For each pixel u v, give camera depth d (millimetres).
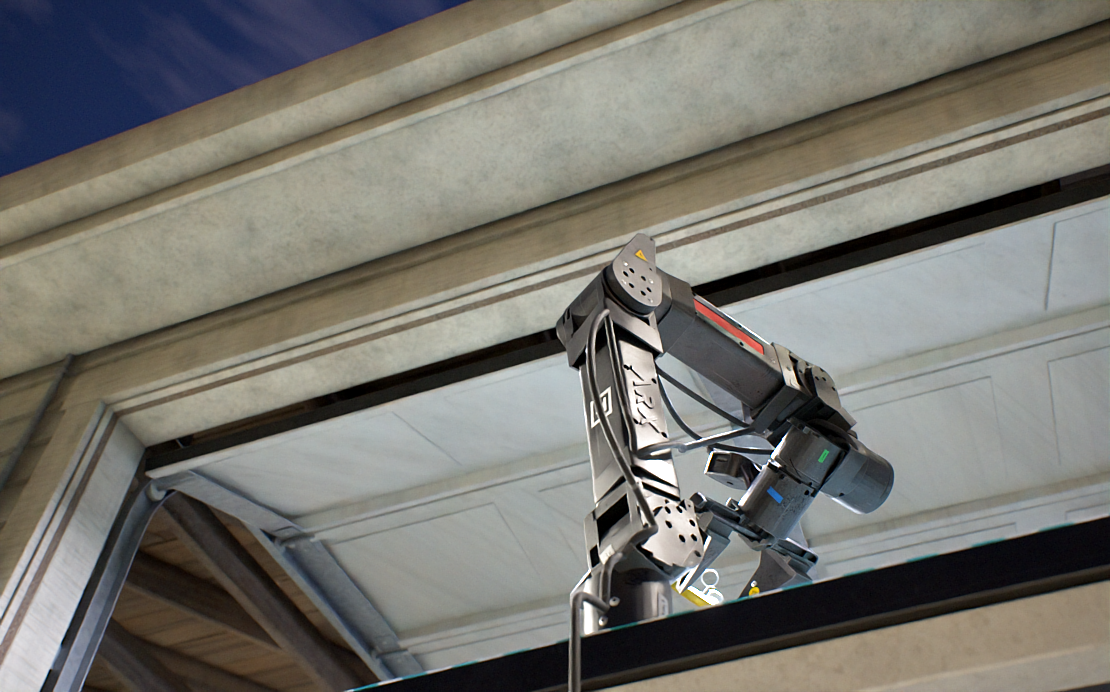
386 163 2093
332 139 2069
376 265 2253
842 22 1898
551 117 2024
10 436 2301
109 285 2296
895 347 2292
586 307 949
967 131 1823
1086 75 1798
